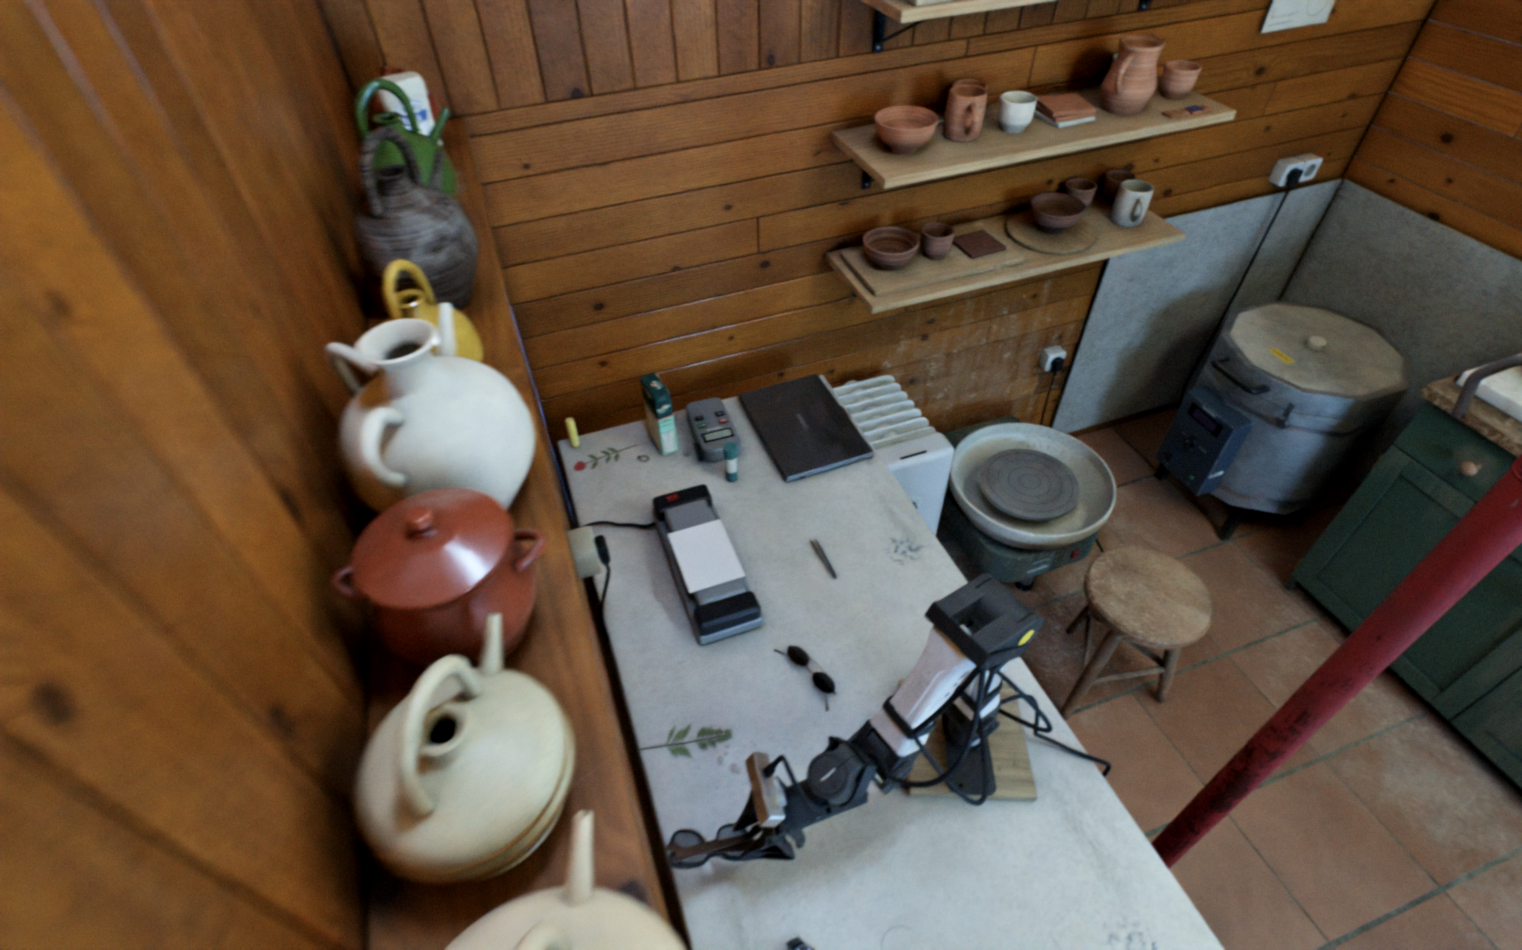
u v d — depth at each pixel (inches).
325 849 17.89
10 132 13.36
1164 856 56.63
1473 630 73.39
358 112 39.16
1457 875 70.26
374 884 19.53
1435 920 67.78
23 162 13.50
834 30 61.88
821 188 71.07
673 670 55.08
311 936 16.44
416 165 35.14
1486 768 77.02
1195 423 90.54
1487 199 81.18
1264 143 86.31
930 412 97.90
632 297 71.99
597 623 68.63
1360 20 79.29
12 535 10.86
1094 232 76.19
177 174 19.99
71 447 12.67
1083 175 80.56
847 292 80.31
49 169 14.24
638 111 60.94
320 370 27.94
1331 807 74.82
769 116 64.80
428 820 17.57
